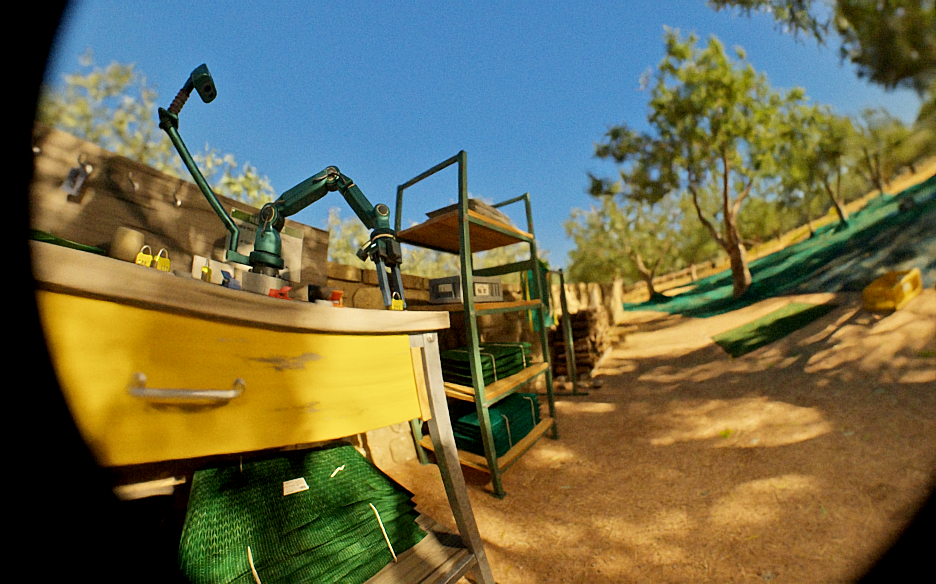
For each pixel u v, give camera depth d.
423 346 0.393
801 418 0.316
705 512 0.219
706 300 4.674
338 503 0.149
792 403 0.427
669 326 3.495
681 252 16.002
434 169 1.156
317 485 0.169
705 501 0.260
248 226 0.500
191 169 0.201
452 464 0.303
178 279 0.069
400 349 0.346
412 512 0.232
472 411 0.883
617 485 0.512
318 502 0.128
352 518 0.131
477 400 0.727
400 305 0.483
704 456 0.478
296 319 0.199
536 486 0.601
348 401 0.222
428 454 0.833
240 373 0.106
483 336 1.606
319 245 0.785
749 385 0.804
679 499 0.321
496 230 1.167
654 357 2.179
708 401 0.895
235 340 0.118
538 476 0.676
